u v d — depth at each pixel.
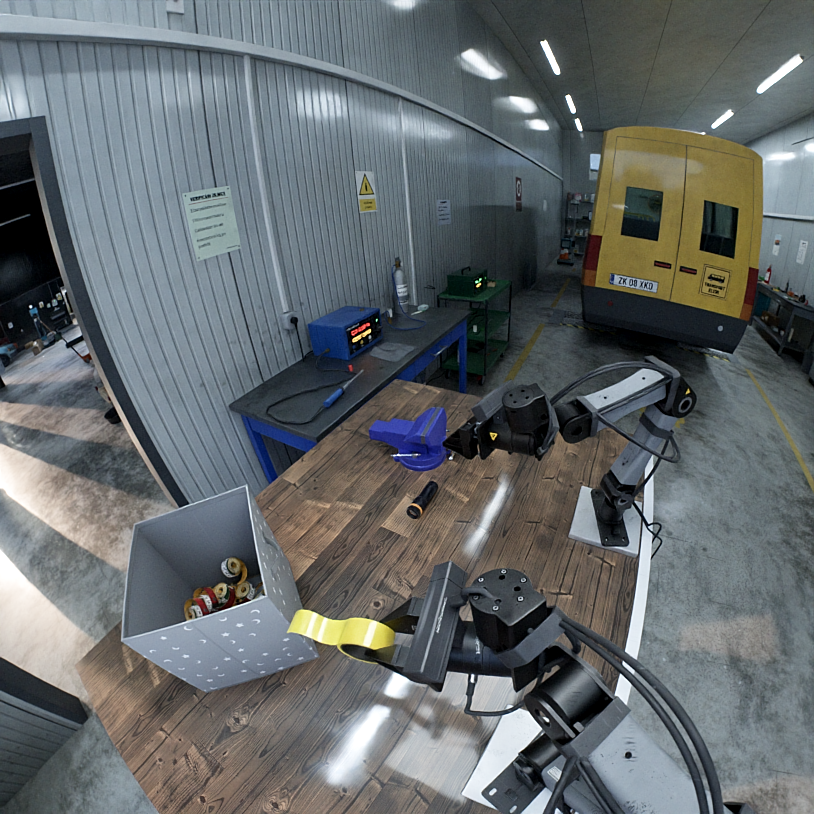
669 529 1.688
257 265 1.479
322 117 1.461
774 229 4.116
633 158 2.332
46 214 0.657
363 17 1.320
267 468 1.741
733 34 1.501
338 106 1.515
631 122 5.950
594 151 7.996
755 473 1.885
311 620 0.420
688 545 1.568
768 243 4.440
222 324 1.408
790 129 2.808
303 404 1.461
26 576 1.505
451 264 3.309
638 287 2.992
